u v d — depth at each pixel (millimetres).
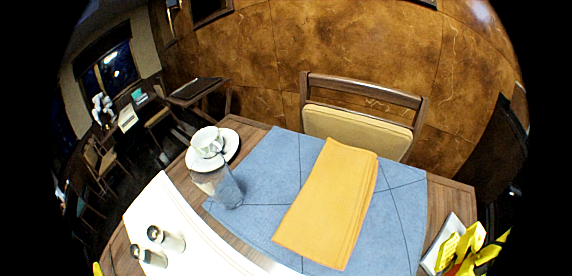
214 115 1792
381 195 254
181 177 337
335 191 260
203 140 401
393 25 432
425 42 385
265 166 348
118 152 1033
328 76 422
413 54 458
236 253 199
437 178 243
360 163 295
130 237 169
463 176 473
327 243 188
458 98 399
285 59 842
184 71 1562
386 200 243
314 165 313
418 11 312
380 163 313
